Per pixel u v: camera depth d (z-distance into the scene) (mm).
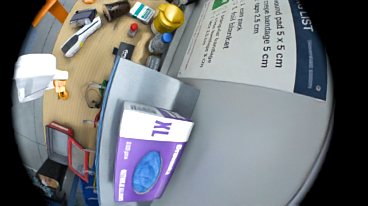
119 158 143
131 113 137
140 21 421
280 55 105
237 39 187
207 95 241
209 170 177
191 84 306
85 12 254
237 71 178
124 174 153
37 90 110
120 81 178
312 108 60
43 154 782
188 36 408
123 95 186
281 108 102
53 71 98
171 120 168
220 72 216
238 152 143
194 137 240
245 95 159
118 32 395
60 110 346
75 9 252
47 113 307
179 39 472
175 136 180
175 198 221
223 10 238
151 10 401
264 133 116
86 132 433
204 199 156
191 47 353
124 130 138
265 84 127
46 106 300
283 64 101
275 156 91
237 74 177
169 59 479
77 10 260
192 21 417
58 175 667
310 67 62
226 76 200
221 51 224
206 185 168
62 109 351
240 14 181
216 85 224
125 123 136
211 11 294
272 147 99
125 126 137
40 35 504
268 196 73
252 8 149
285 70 98
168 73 481
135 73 186
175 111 245
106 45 389
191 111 266
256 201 83
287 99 95
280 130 96
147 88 203
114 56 420
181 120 178
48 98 301
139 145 154
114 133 194
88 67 377
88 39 340
